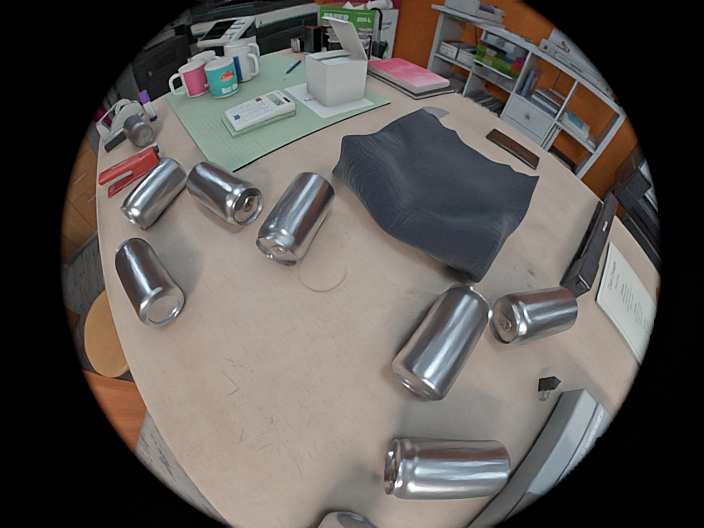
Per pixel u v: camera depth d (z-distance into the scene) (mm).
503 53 1140
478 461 171
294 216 287
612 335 301
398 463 182
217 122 482
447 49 1474
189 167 409
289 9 991
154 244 320
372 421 239
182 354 251
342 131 486
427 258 348
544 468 167
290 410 238
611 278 355
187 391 230
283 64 680
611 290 341
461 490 155
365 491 197
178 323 269
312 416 237
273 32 1045
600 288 340
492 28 1096
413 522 176
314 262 330
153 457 738
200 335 266
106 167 409
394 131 420
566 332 303
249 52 538
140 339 249
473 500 189
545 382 252
